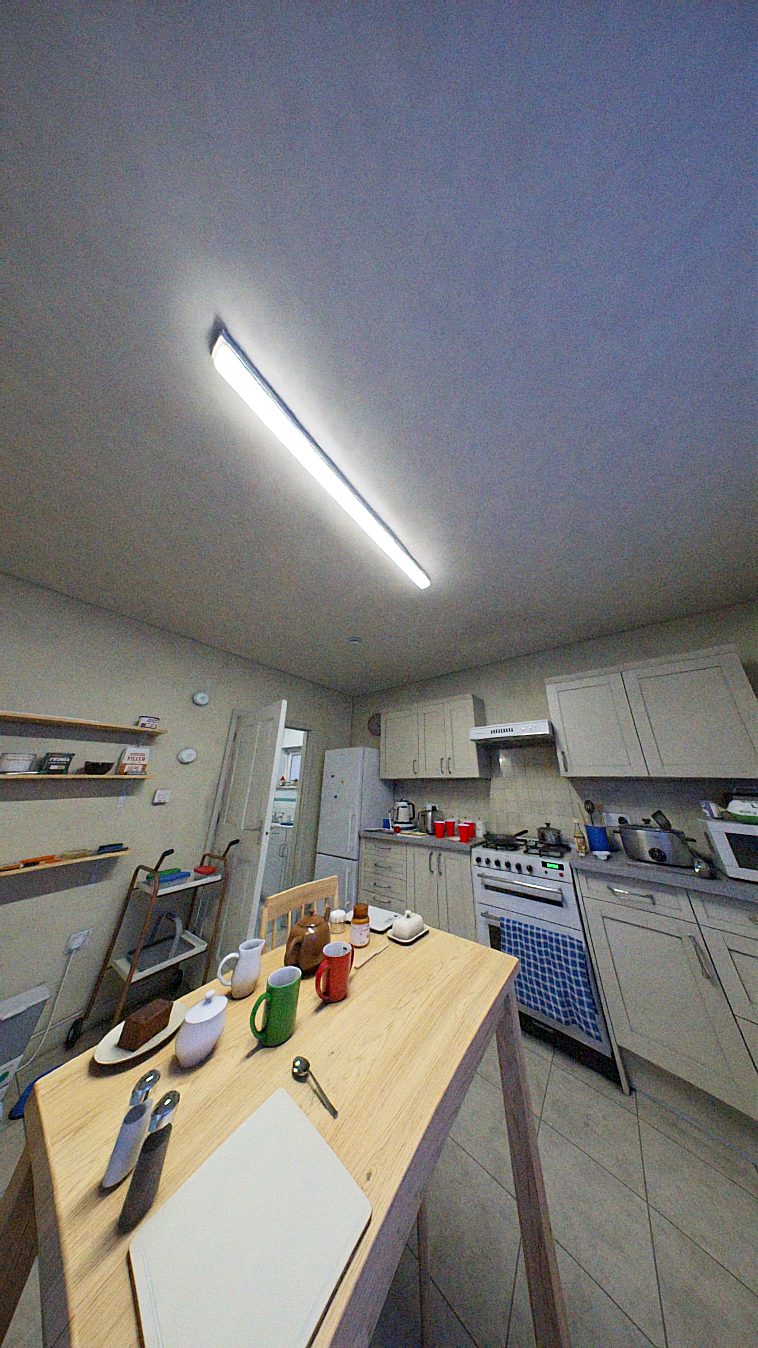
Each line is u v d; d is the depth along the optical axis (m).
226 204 0.762
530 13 0.637
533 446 1.158
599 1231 1.124
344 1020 0.753
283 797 4.520
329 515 1.428
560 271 0.826
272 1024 0.699
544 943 1.703
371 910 1.326
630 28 0.653
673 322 0.915
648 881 1.592
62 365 1.017
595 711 2.130
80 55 0.681
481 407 1.047
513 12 0.636
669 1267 1.091
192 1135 0.555
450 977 0.913
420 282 0.829
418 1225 0.972
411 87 0.669
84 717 2.026
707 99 0.702
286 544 1.598
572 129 0.703
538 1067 1.578
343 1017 0.762
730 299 0.896
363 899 2.568
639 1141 1.353
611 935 1.631
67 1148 0.567
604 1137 1.346
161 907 2.170
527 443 1.148
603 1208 1.170
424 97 0.675
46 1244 0.496
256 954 0.871
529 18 0.640
